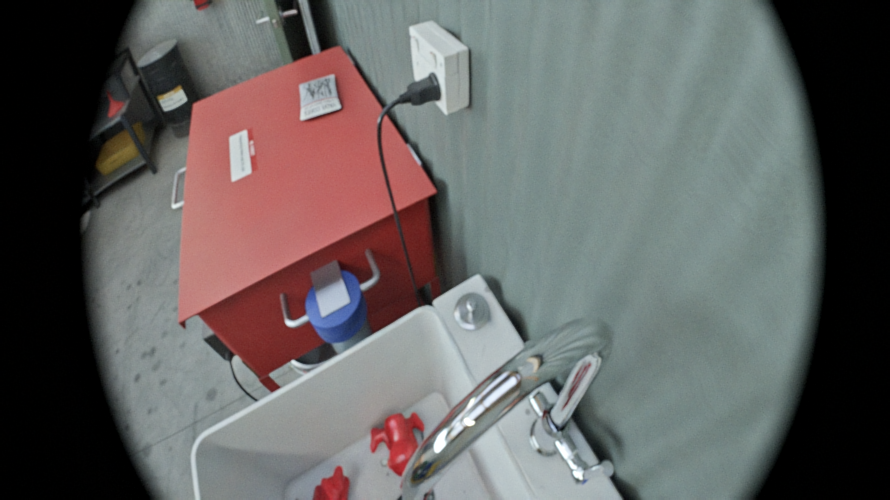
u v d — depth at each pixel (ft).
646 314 1.068
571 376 1.107
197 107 3.407
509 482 1.708
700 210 0.788
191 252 2.178
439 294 3.329
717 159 0.715
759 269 0.688
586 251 1.287
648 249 0.989
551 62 1.074
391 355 2.154
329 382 1.967
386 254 2.586
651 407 1.215
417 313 2.056
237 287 1.994
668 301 0.938
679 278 0.884
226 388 4.634
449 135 2.042
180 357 4.920
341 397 2.118
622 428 1.442
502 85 1.364
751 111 0.600
